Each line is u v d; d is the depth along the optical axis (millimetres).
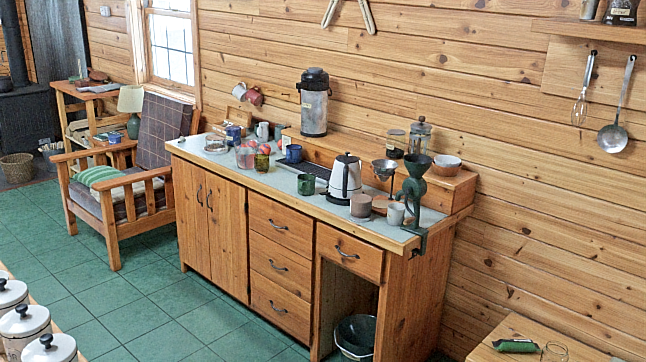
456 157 2303
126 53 4253
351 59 2641
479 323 2521
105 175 3540
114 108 4673
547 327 2276
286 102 3063
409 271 2242
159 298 3100
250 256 2735
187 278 3310
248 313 2997
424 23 2301
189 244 3168
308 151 2731
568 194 2057
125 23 4137
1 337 1326
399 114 2526
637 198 1883
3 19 4711
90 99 4077
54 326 1460
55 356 1119
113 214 3224
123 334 2784
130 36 4094
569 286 2153
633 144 1846
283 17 2896
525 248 2248
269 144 3044
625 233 1944
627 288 1990
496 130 2199
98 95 4095
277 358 2657
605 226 1989
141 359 2612
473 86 2219
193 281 3281
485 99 2197
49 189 4524
